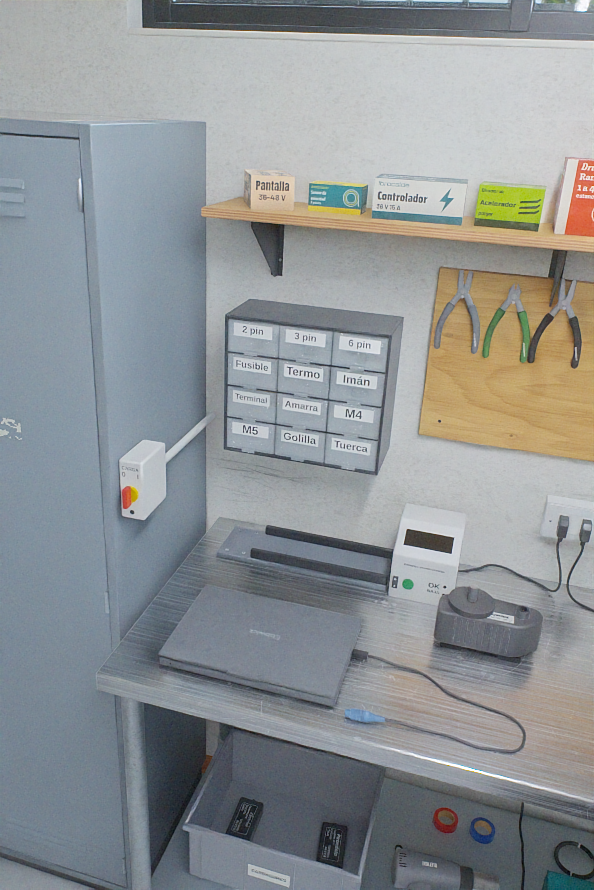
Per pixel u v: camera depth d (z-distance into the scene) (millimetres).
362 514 1771
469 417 1586
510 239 1257
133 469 1362
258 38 1437
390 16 1415
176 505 1677
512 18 1361
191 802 1904
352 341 1457
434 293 1525
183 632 1412
